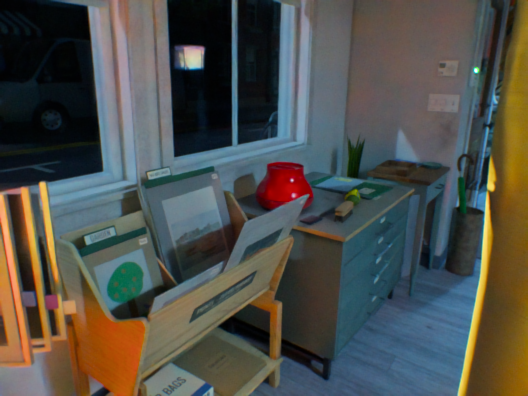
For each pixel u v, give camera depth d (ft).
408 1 9.283
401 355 7.053
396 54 9.685
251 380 5.705
